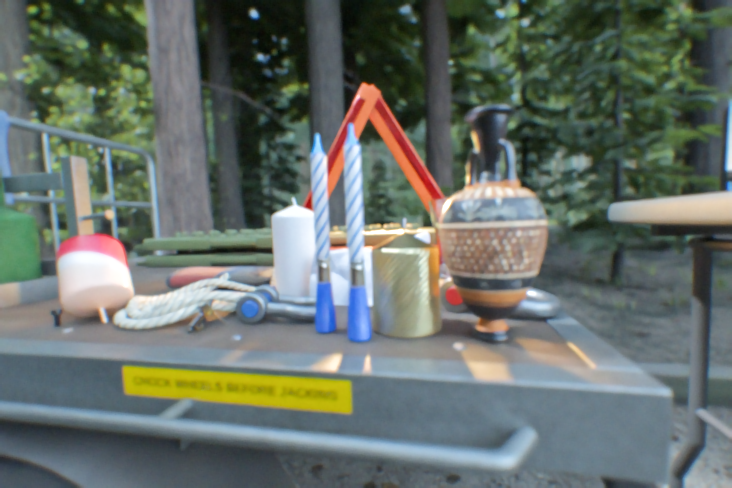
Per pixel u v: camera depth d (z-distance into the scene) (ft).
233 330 1.161
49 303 1.729
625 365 0.776
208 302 1.226
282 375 0.834
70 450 1.103
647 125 10.209
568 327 1.053
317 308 1.088
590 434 0.693
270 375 0.841
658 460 0.670
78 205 1.884
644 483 0.884
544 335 1.000
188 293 1.694
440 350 0.913
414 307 1.008
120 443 1.169
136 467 1.113
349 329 1.003
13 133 15.454
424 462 0.650
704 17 8.786
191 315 1.301
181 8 11.491
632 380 0.705
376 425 0.791
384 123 2.351
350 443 0.691
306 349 0.957
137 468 1.112
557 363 0.806
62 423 0.846
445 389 0.750
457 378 0.745
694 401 2.008
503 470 0.622
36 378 1.009
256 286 1.871
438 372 0.774
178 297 1.592
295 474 3.208
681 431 3.641
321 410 0.819
